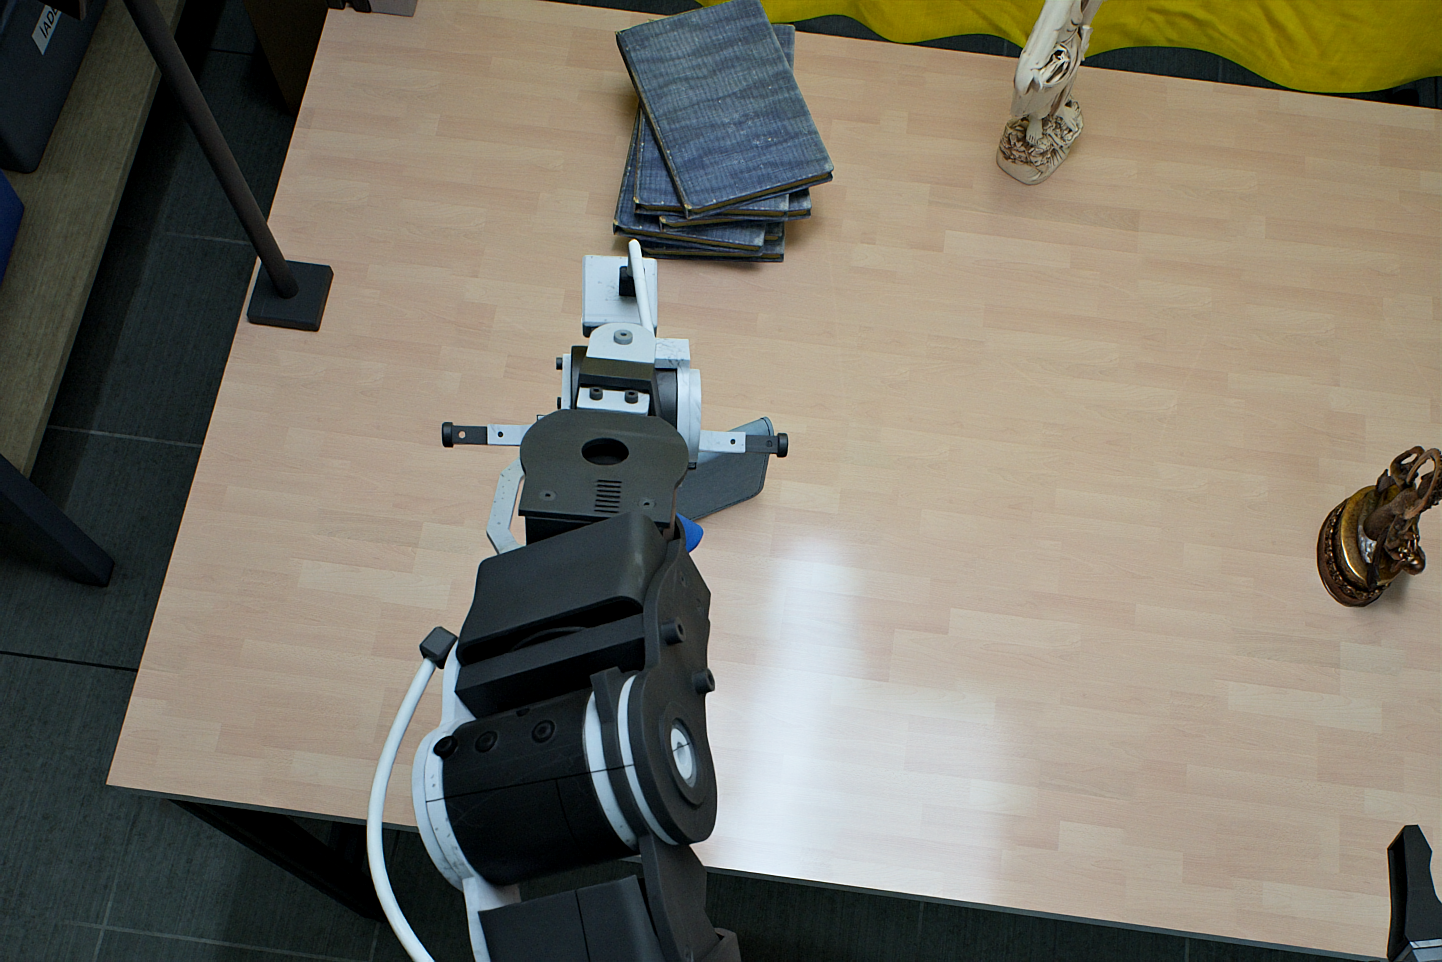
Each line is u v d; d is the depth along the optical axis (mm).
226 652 1011
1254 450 1077
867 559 1043
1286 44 1148
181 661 1008
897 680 1014
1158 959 1660
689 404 542
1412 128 1174
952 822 982
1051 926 1670
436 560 1036
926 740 1000
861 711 1006
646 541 447
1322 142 1167
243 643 1013
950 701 1009
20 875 1666
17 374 1605
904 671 1016
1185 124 1171
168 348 1890
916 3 1150
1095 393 1090
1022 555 1046
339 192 1134
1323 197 1150
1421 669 1024
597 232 1127
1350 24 1112
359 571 1032
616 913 389
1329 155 1164
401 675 1008
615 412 506
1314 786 995
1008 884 969
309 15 1806
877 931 1664
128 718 994
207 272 1928
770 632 1023
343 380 1081
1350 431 1084
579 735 393
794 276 1118
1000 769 994
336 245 1119
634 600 423
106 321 1902
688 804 405
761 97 1068
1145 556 1048
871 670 1016
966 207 1141
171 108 2012
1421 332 1112
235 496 1049
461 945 1650
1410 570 986
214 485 1052
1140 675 1018
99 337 1894
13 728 1722
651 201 1054
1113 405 1087
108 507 1816
